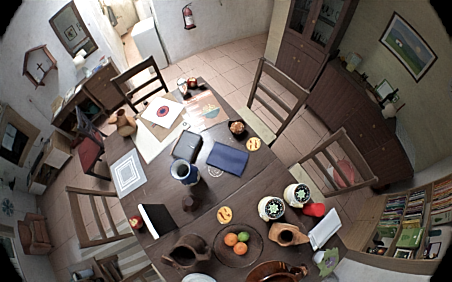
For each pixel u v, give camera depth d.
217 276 0.461
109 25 1.734
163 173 0.682
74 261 0.718
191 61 2.246
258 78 0.936
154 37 1.580
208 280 0.440
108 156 0.721
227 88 1.921
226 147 0.725
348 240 0.870
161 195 0.634
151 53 1.793
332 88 1.162
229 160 0.696
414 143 0.591
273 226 0.514
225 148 0.723
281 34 1.641
